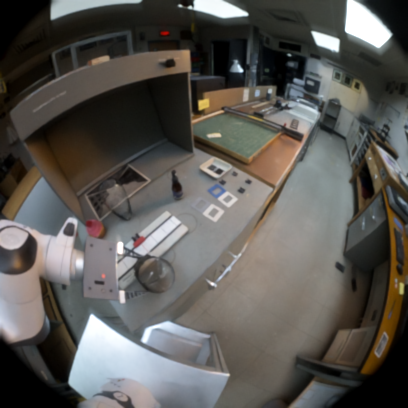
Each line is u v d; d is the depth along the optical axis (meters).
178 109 0.574
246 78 3.119
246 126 0.839
